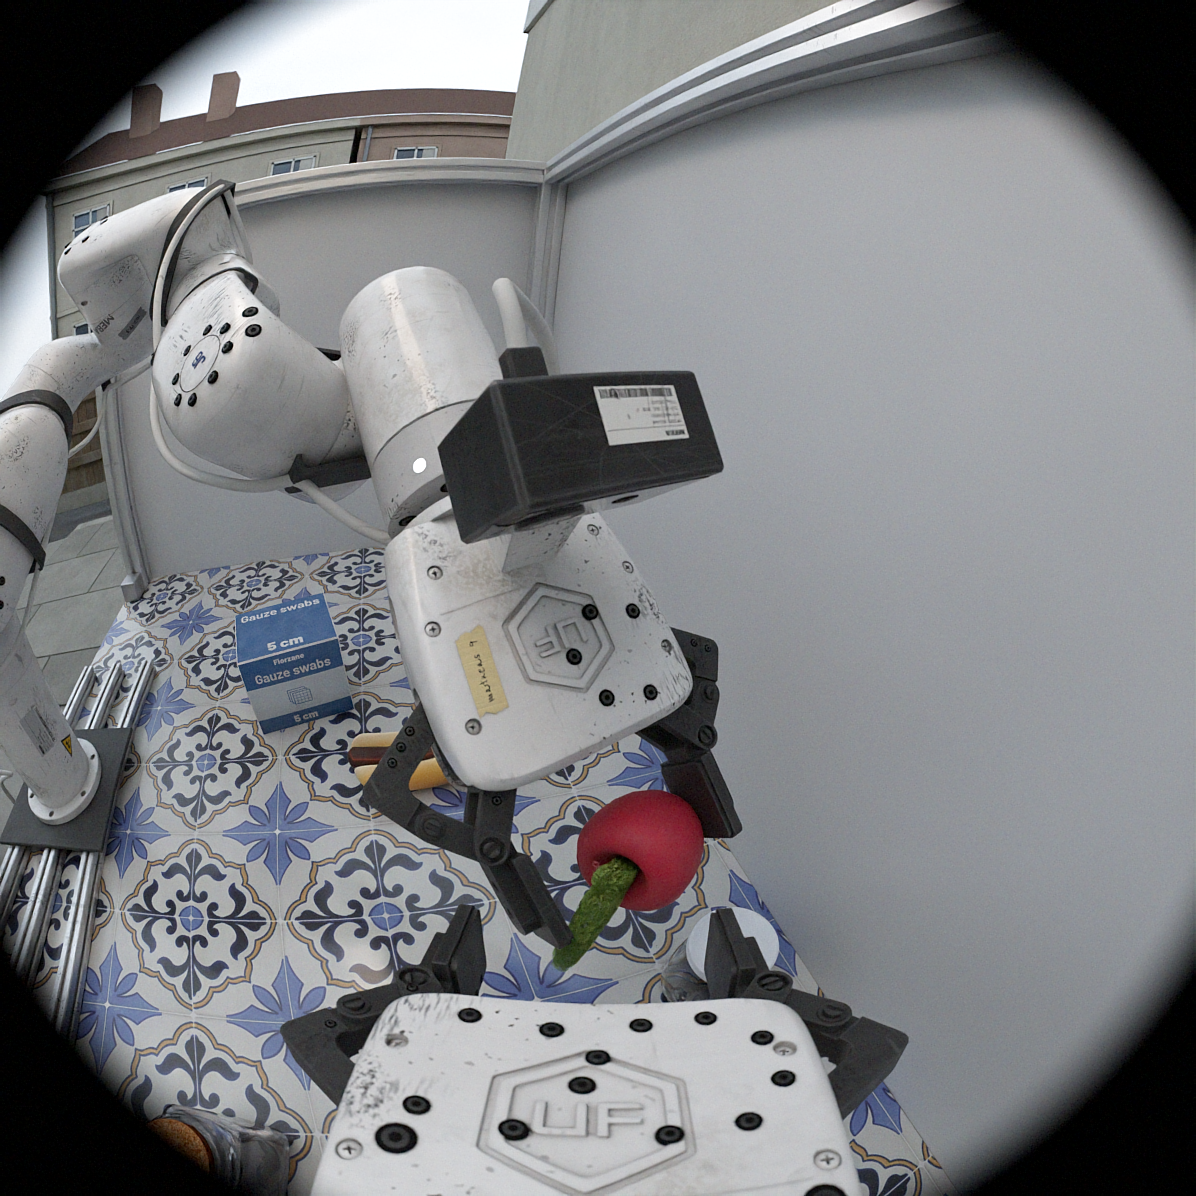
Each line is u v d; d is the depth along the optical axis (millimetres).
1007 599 197
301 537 817
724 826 210
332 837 408
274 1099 177
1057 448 157
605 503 150
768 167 276
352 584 773
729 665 434
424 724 181
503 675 178
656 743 236
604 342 590
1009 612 196
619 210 500
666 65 552
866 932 283
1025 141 105
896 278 218
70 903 225
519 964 338
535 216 668
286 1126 162
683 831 201
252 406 177
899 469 252
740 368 368
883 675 279
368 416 204
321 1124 174
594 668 194
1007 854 188
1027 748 185
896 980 247
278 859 371
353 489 276
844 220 235
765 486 365
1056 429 155
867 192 210
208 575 746
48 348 216
